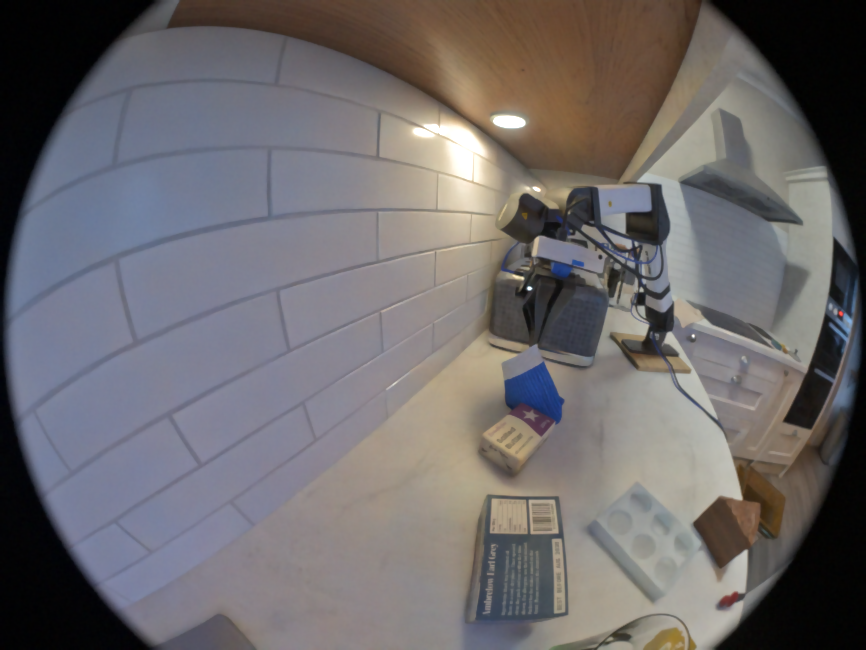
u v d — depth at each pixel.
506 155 0.575
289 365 0.230
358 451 0.339
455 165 0.389
